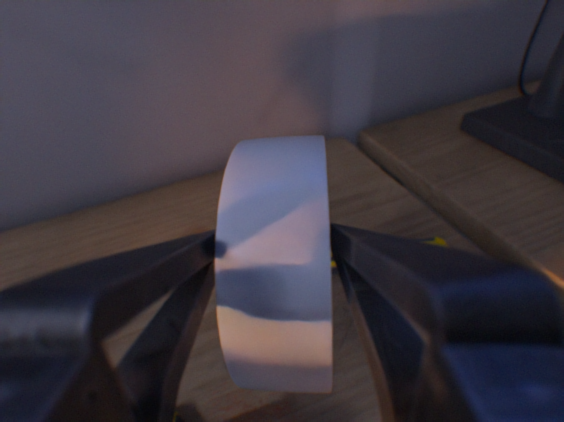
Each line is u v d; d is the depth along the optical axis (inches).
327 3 18.68
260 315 4.13
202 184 21.68
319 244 4.05
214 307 14.28
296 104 22.04
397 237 3.46
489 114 22.26
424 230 16.51
